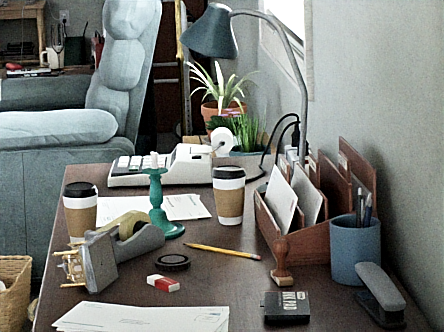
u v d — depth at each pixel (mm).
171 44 6536
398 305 1666
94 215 2136
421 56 1738
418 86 1766
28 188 3950
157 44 6536
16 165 3938
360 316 1728
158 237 2097
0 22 8498
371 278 1728
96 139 3906
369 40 2115
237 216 2212
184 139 3602
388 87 1975
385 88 2000
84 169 2716
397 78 1904
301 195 2112
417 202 1808
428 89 1706
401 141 1898
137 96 4047
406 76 1841
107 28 4012
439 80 1642
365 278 1739
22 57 8255
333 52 2501
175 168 2513
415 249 1837
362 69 2193
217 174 2201
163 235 2106
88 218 2126
